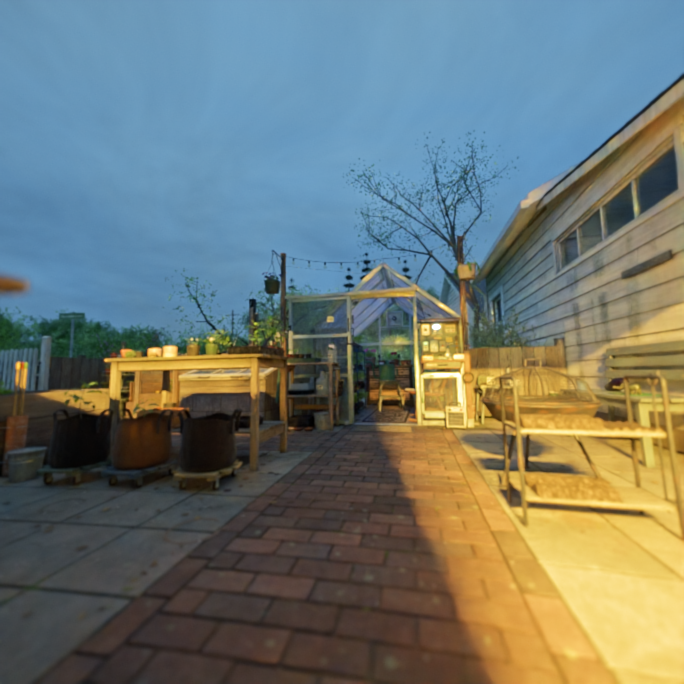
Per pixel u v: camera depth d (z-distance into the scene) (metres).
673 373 2.574
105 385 5.207
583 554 1.230
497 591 1.030
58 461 2.123
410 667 0.777
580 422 1.451
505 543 1.306
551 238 4.746
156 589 1.075
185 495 1.879
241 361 2.409
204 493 1.903
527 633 0.879
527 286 5.799
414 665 0.782
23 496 1.969
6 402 2.434
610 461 2.438
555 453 2.666
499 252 6.770
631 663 0.794
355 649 0.825
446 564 1.175
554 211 4.655
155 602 1.015
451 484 1.971
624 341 3.250
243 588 1.062
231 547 1.310
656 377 1.408
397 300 6.397
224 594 1.036
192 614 0.959
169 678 0.766
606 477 2.086
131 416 2.293
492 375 4.390
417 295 4.725
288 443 3.183
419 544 1.300
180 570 1.170
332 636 0.866
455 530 1.410
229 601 1.005
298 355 4.109
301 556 1.232
